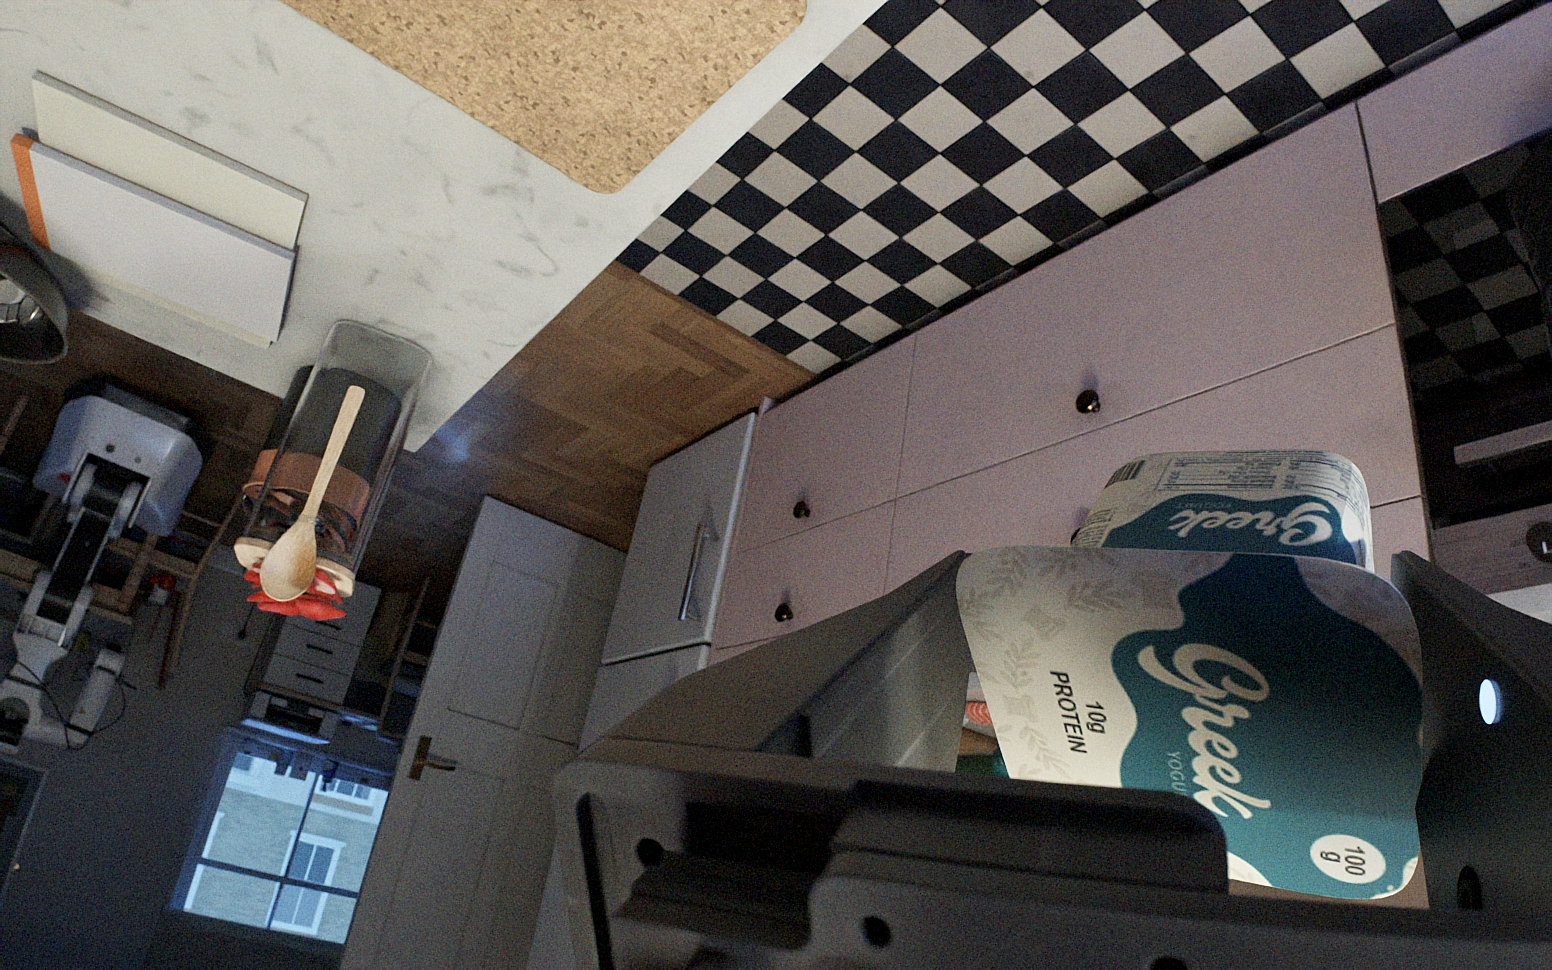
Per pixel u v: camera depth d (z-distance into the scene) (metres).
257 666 4.957
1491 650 0.091
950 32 1.437
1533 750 0.080
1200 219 1.501
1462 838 0.098
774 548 2.200
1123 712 0.137
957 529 1.700
